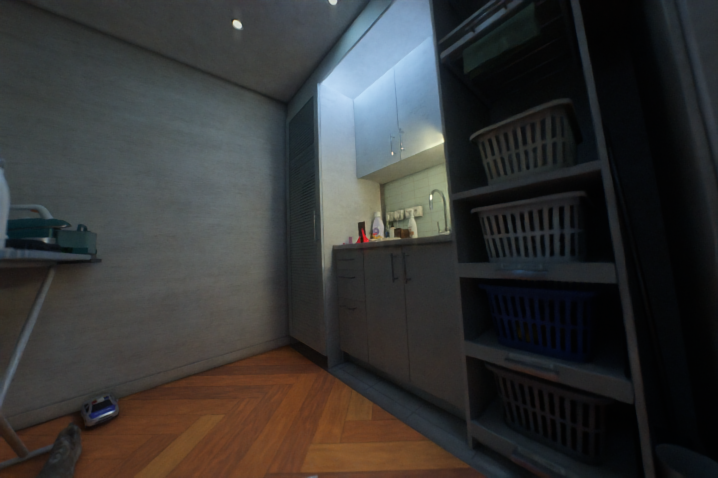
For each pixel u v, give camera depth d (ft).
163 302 5.115
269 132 7.249
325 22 5.040
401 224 6.813
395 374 4.273
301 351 6.371
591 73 2.212
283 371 5.310
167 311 5.144
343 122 6.541
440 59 3.587
